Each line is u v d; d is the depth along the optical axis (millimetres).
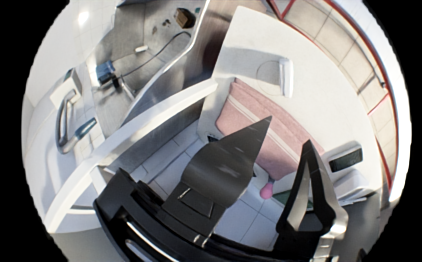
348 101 109
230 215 416
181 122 497
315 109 177
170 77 259
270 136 275
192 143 537
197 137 548
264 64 200
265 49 177
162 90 269
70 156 247
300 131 213
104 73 500
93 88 404
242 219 415
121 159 279
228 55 235
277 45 156
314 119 189
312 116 189
